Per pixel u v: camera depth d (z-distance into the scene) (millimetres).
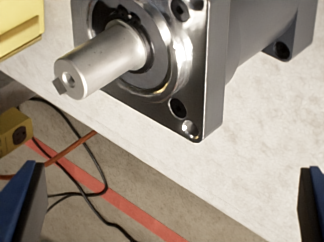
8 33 382
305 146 323
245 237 1662
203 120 251
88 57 236
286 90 314
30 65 434
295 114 318
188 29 235
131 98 271
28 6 386
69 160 1997
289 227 354
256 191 357
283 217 353
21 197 169
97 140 1864
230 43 244
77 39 276
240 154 352
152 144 393
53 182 2110
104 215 2014
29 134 1376
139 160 1787
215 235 1731
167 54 244
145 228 1912
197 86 245
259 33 260
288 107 318
